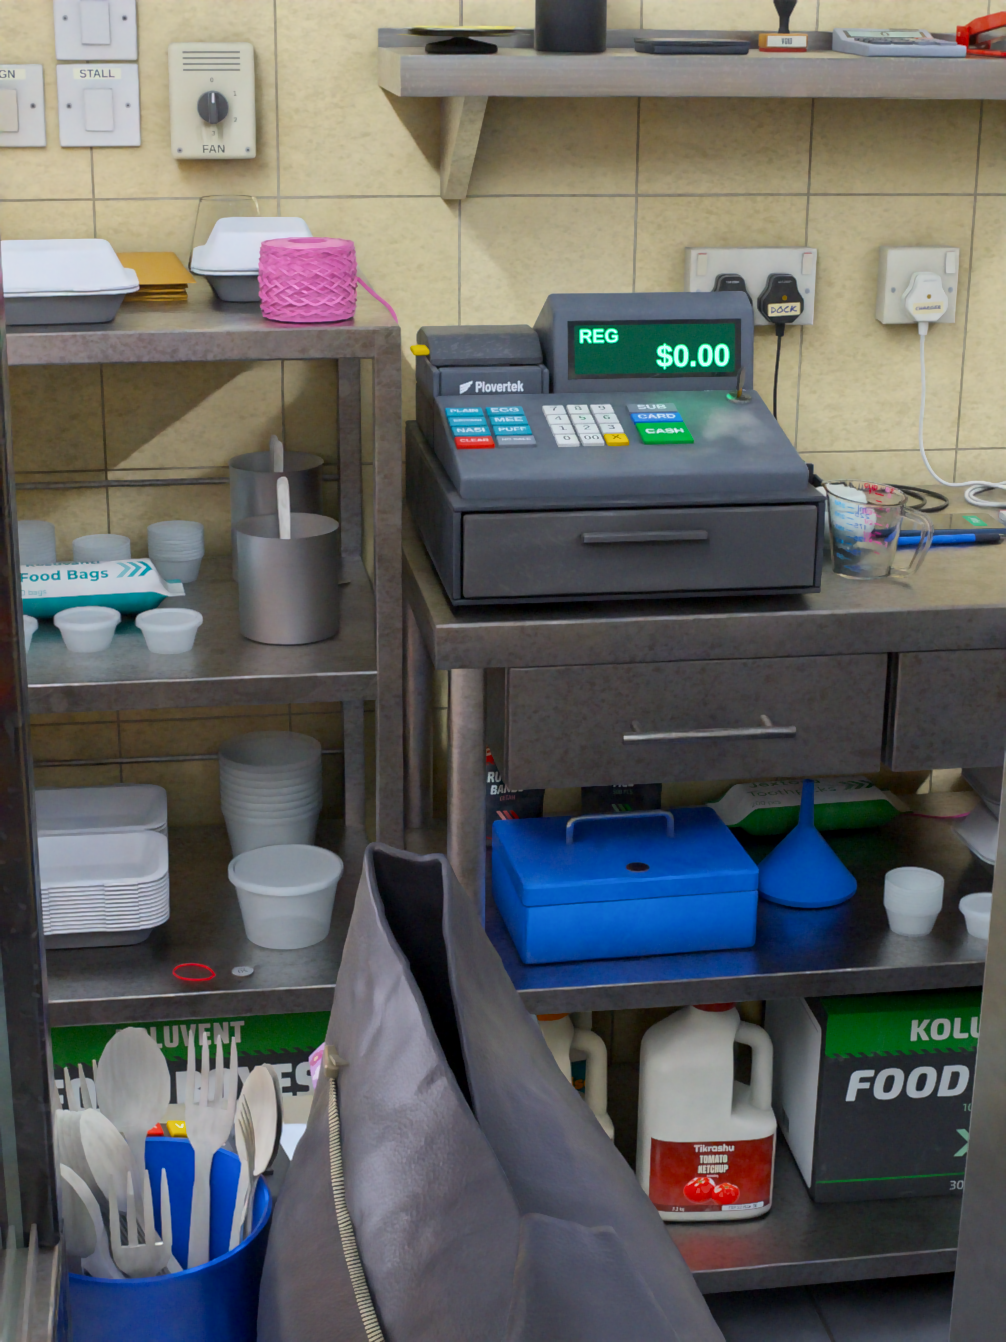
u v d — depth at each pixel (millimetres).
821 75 2150
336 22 2273
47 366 2342
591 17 2195
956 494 2490
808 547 2037
